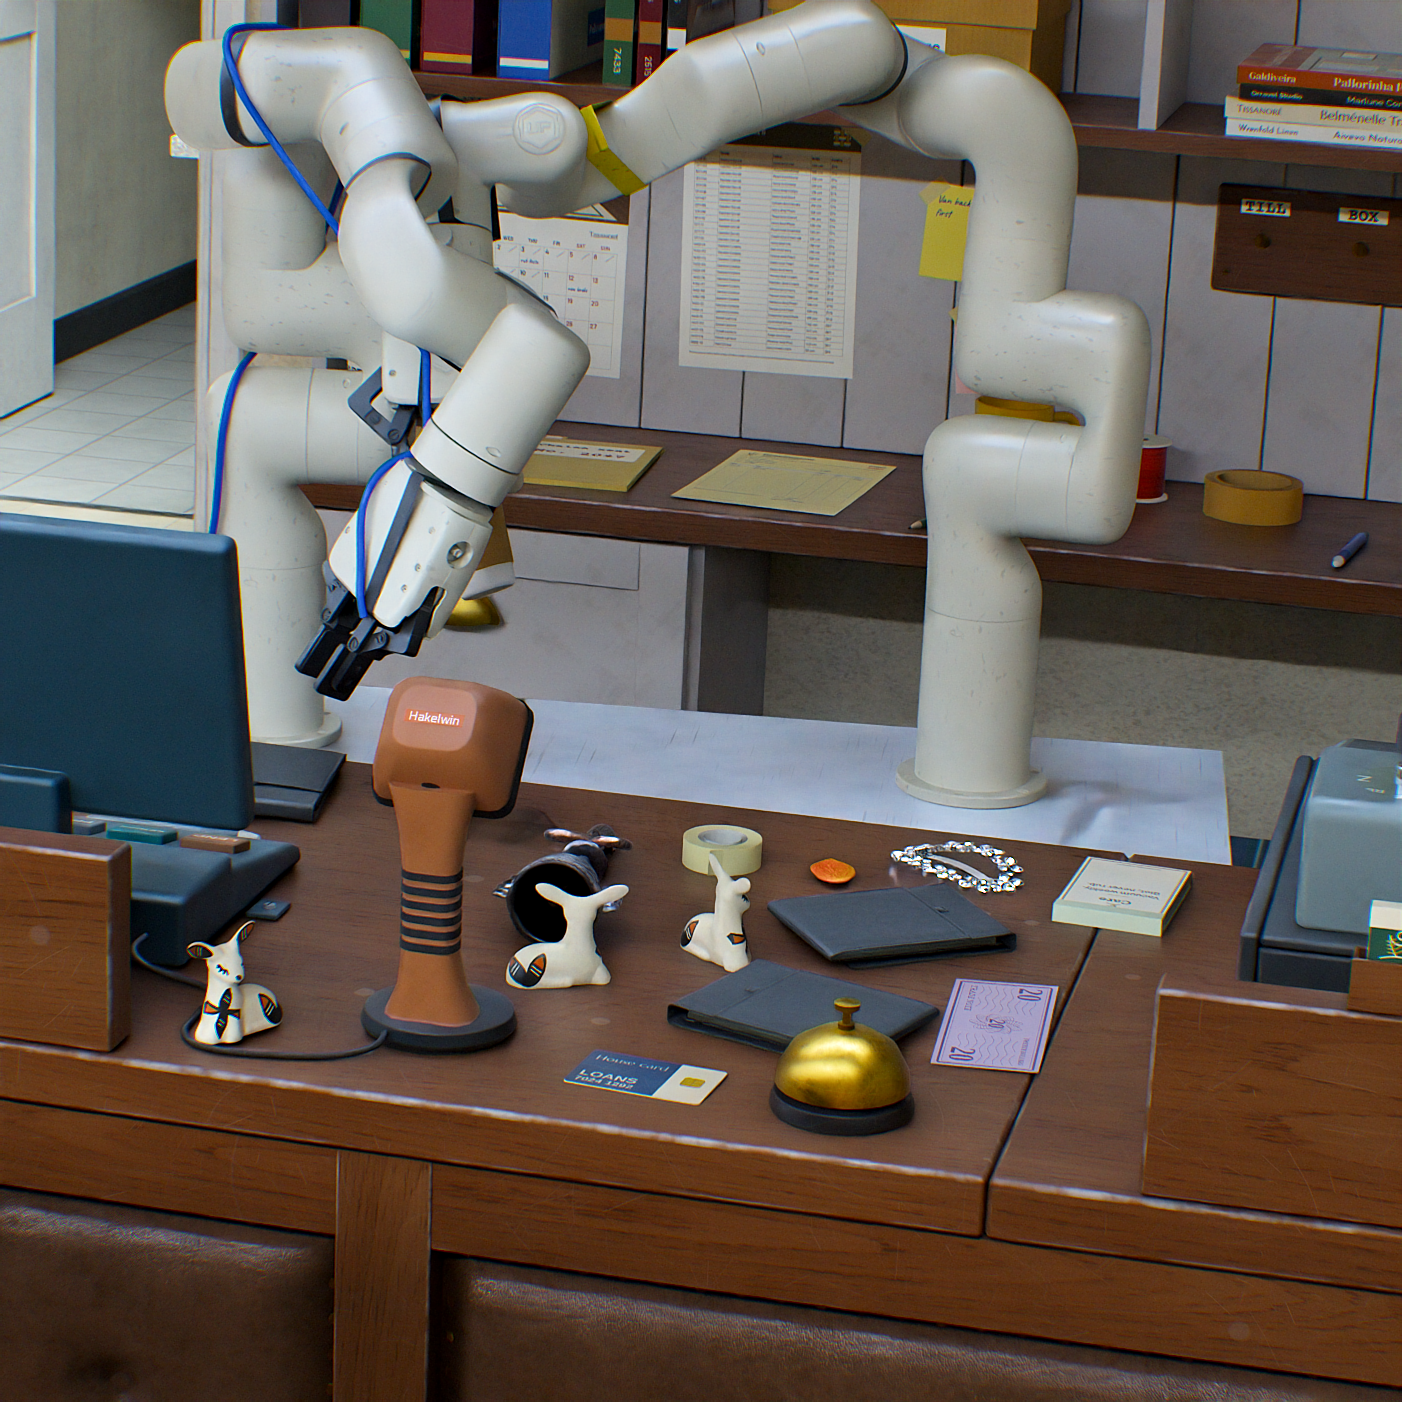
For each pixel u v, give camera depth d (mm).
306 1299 2283
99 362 8701
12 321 8061
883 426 4026
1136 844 3016
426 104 2831
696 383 4061
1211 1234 2113
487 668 3847
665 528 3746
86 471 7650
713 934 2445
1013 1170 2149
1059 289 3031
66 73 8552
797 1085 2193
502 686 3849
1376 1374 2125
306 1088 2222
